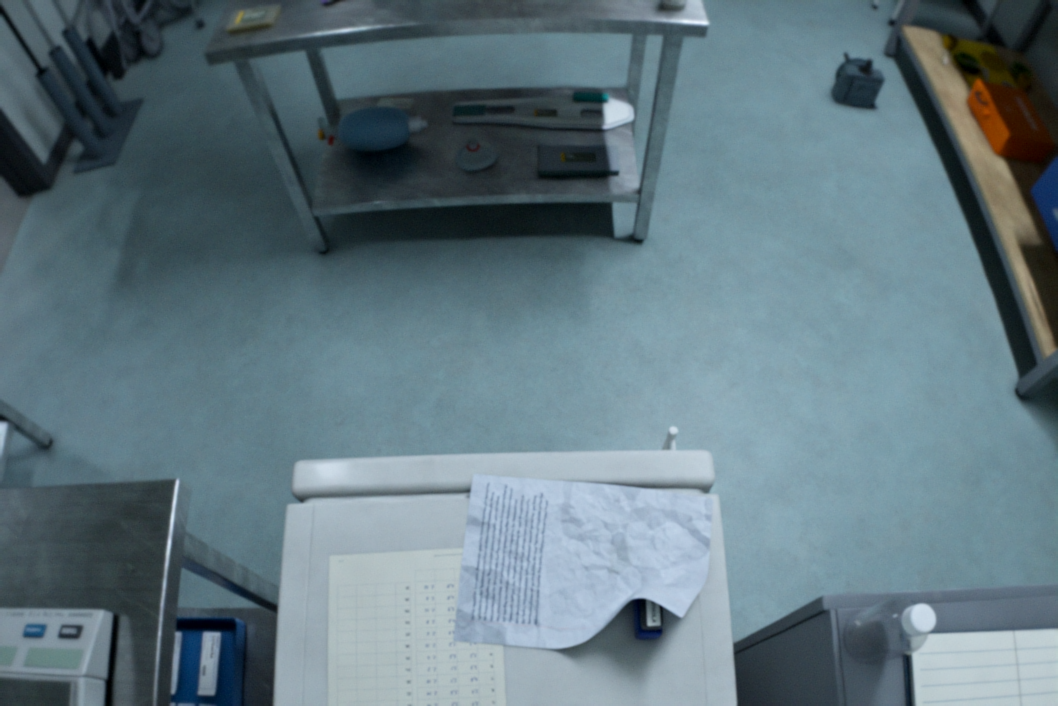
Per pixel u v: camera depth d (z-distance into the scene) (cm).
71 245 197.9
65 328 187.8
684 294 192.5
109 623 75.7
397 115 171.7
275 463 175.4
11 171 192.0
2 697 67.0
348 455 176.3
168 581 79.6
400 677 77.4
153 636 76.9
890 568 170.7
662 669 78.4
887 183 210.0
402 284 191.8
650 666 78.5
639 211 183.8
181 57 227.5
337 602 79.6
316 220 181.4
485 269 193.6
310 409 179.9
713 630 79.7
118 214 201.4
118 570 79.1
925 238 203.3
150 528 80.7
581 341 187.1
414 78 219.5
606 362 185.4
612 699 77.3
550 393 182.3
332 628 78.7
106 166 208.9
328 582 80.3
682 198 203.5
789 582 169.1
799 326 190.7
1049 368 169.5
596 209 201.1
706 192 204.6
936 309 194.8
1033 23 202.8
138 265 194.6
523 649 78.7
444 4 120.2
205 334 186.7
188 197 202.8
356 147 176.8
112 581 78.6
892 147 215.8
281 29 118.4
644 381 184.0
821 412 182.8
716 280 194.4
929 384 186.8
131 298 190.8
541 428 179.4
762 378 185.3
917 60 211.8
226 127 212.9
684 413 181.5
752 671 106.2
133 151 210.7
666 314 190.4
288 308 189.2
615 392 182.8
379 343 186.0
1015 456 181.2
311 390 181.6
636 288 192.7
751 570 169.8
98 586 78.4
